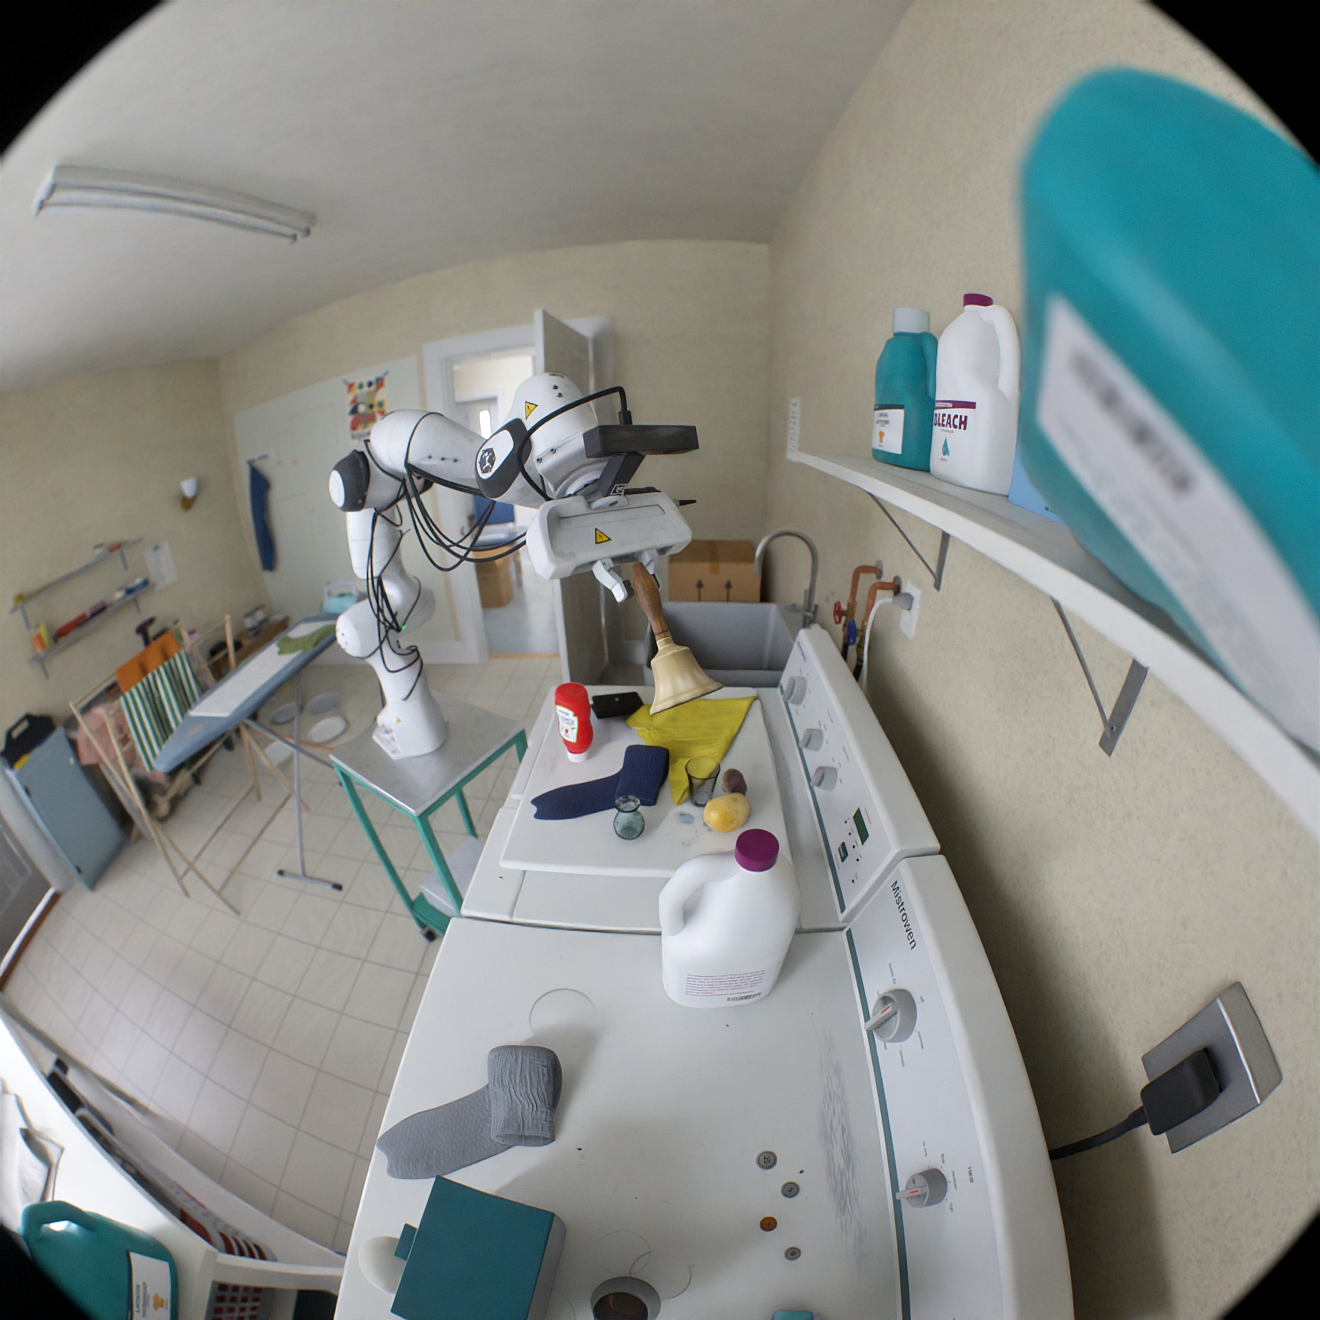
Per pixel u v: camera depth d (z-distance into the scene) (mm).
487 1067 445
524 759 1034
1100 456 90
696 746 997
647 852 768
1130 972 302
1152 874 308
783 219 1584
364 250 1495
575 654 2510
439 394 2458
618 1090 460
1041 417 115
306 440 2575
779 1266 261
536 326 1589
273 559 2957
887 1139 365
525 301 2197
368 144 698
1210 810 245
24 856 1030
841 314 1159
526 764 965
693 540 2813
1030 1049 423
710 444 2610
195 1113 728
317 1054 1083
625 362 2387
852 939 607
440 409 2506
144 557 1968
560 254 2048
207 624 2622
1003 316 389
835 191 951
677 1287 248
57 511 1208
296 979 1305
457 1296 174
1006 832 595
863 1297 207
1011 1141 239
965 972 407
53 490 1142
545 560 482
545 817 827
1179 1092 140
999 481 483
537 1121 408
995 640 648
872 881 607
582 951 633
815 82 582
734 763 956
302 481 2724
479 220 1504
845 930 633
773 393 2304
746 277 2091
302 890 1658
